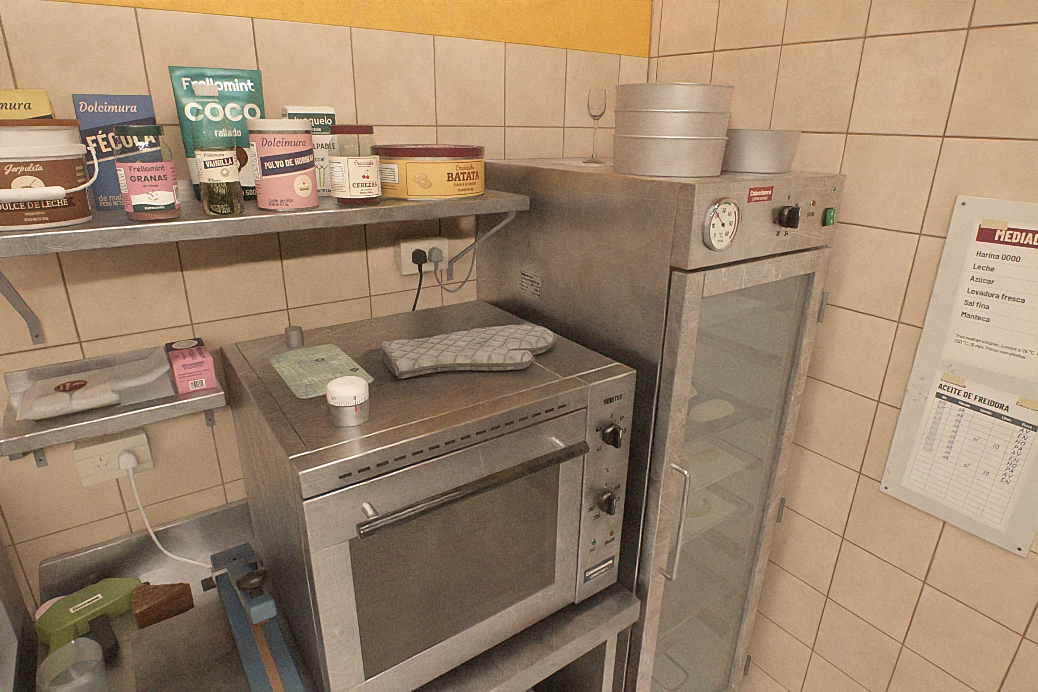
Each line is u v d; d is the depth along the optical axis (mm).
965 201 1151
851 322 1394
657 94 1021
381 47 1283
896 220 1270
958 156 1153
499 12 1421
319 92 1238
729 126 1558
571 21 1544
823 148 1368
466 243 1557
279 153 974
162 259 1162
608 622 1195
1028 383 1123
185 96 1041
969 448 1228
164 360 1208
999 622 1248
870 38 1239
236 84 1087
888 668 1478
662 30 1670
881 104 1248
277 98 1195
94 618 1130
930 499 1313
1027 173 1069
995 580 1240
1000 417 1171
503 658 1104
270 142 966
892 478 1375
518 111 1529
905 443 1336
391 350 1082
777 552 1694
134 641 1052
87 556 1214
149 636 1063
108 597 1167
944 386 1246
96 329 1131
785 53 1396
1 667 1011
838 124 1329
